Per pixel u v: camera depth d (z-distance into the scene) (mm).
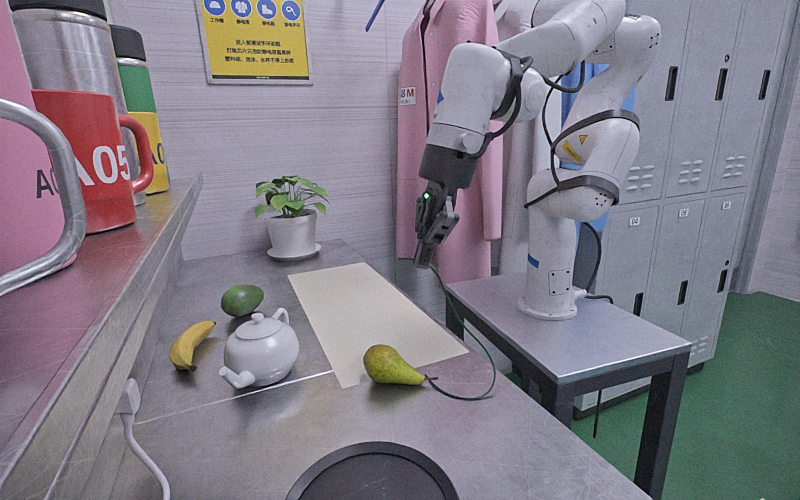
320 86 1333
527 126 1112
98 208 266
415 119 1308
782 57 2397
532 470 446
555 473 441
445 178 510
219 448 496
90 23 330
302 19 1257
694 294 1740
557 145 796
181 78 1172
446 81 502
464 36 979
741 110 1549
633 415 1695
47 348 120
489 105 501
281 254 1236
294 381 628
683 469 1423
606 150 685
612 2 609
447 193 514
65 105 243
